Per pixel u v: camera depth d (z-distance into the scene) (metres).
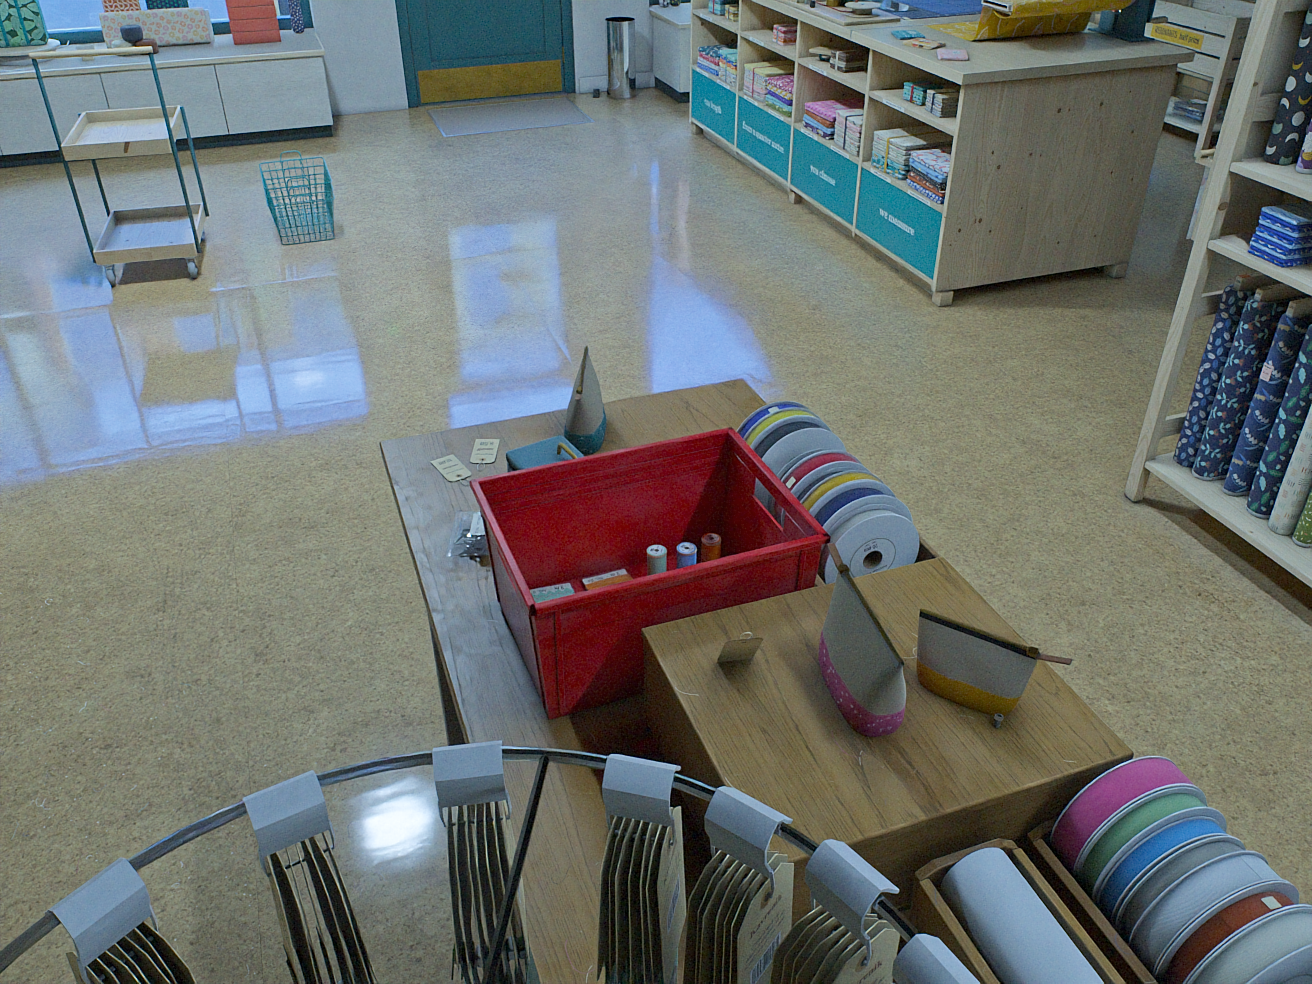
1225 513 2.965
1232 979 0.985
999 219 4.367
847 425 3.668
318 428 3.661
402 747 2.464
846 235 5.164
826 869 0.564
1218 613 2.847
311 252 4.999
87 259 4.935
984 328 4.301
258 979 1.992
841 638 1.245
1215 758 2.430
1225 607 2.867
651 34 7.412
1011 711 1.241
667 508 1.702
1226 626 2.804
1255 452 2.953
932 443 3.569
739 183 5.817
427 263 4.884
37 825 2.284
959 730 1.225
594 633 1.392
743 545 1.692
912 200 4.476
